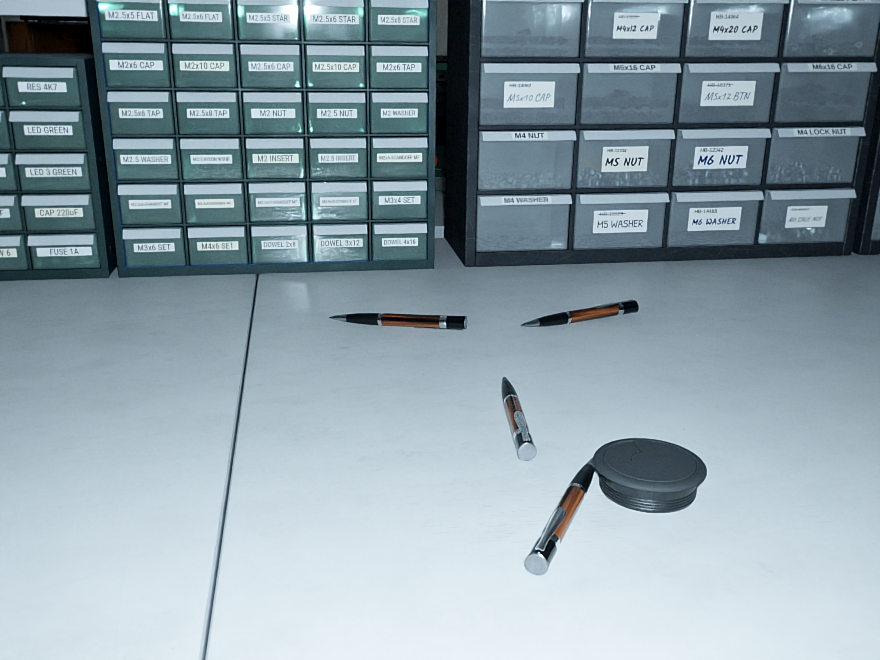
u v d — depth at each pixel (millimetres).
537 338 840
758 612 452
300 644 425
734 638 433
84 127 966
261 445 622
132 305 924
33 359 775
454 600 458
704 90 1059
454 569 484
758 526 529
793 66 1057
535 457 609
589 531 521
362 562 489
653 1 1005
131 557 492
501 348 813
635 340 838
